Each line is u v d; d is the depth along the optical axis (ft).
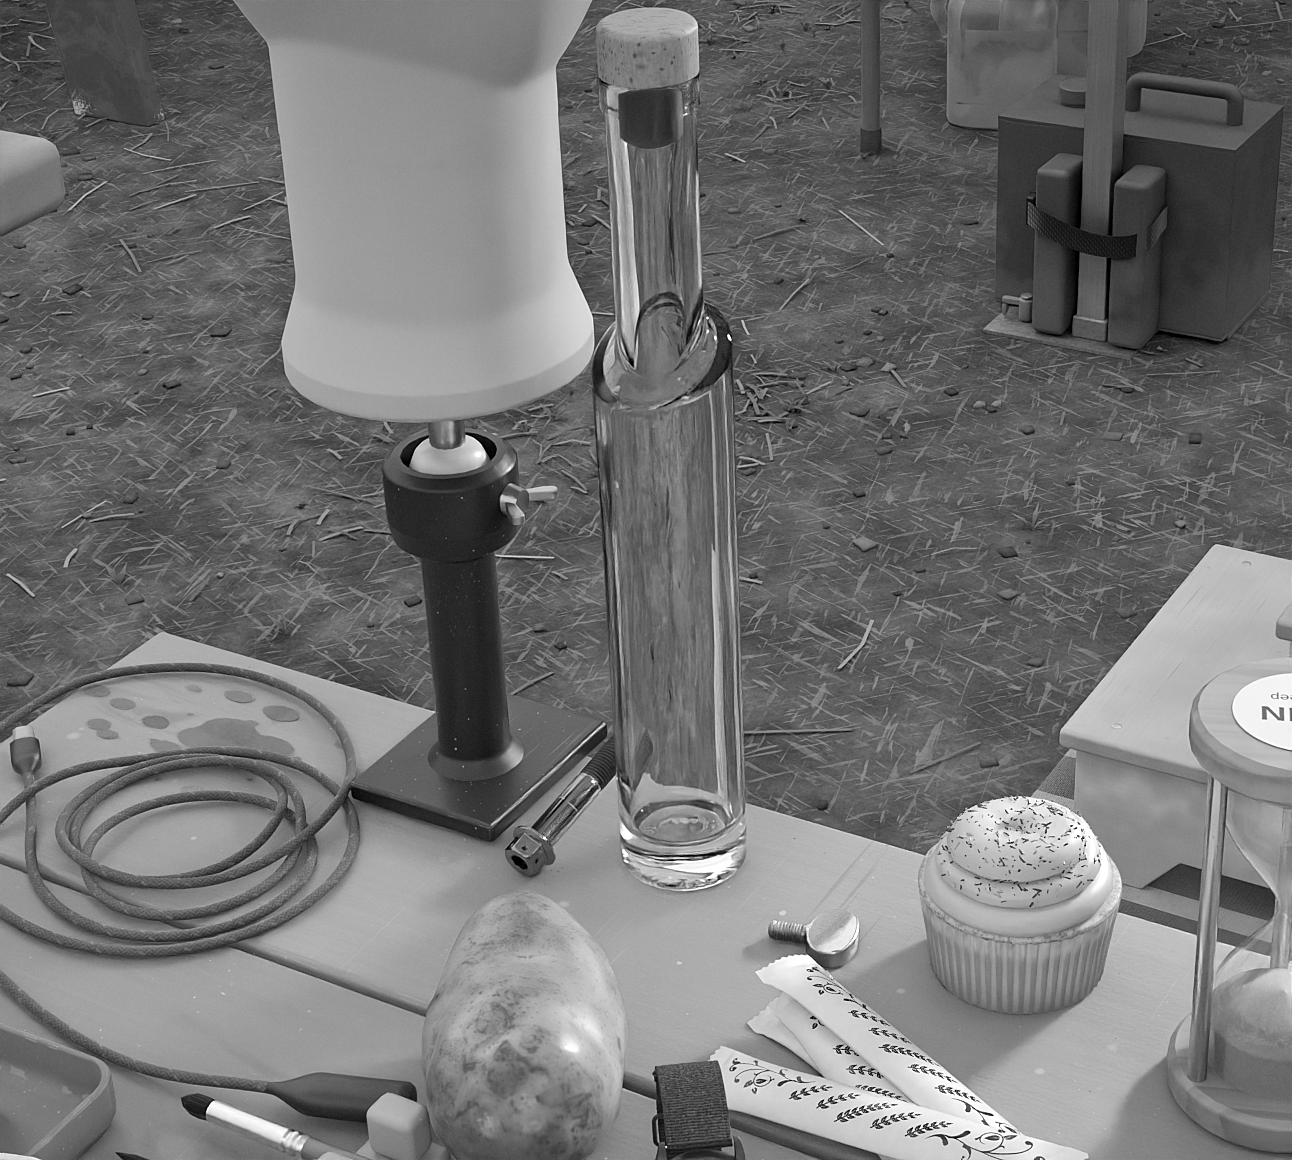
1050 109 9.846
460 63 2.489
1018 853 2.557
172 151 12.166
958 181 11.377
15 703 7.926
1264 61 12.532
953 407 9.421
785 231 10.963
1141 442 9.111
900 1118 2.416
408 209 2.557
